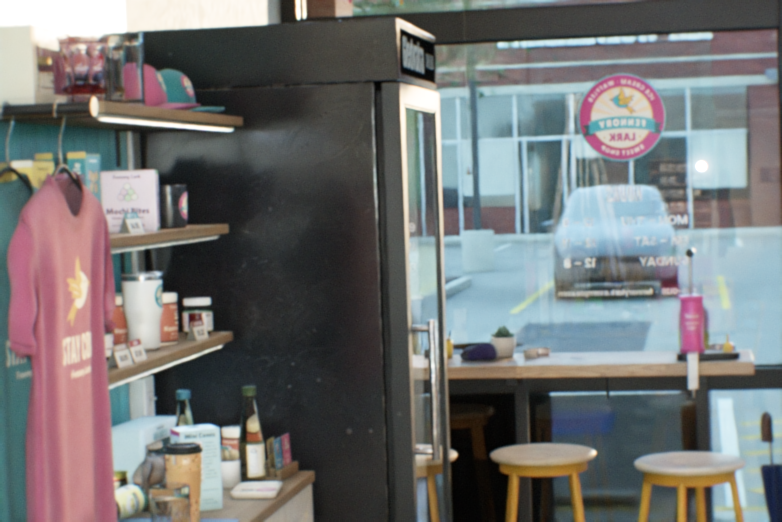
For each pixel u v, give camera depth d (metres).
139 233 3.665
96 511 3.151
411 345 4.343
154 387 4.419
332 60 4.303
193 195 4.378
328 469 4.355
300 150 4.328
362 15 6.084
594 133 5.977
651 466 5.190
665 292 5.963
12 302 2.784
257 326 4.367
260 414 4.377
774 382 5.870
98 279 3.152
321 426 4.352
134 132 4.329
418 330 4.338
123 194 3.792
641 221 5.965
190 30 4.359
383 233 4.315
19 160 3.636
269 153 4.341
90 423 3.071
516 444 5.926
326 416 4.349
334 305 4.332
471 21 5.979
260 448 4.127
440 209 4.889
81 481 3.020
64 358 2.956
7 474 2.937
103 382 3.158
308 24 4.309
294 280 4.346
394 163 4.290
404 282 4.301
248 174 4.352
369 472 4.338
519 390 5.913
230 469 4.094
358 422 4.336
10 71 3.341
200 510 3.812
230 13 5.430
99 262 3.160
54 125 3.828
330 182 4.319
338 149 4.312
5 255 2.961
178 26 4.879
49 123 3.708
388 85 4.284
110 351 3.657
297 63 4.318
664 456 5.363
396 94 4.281
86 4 4.061
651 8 5.877
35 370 2.810
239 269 4.368
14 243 2.788
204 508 3.816
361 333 4.324
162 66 4.375
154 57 4.378
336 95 4.306
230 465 4.094
